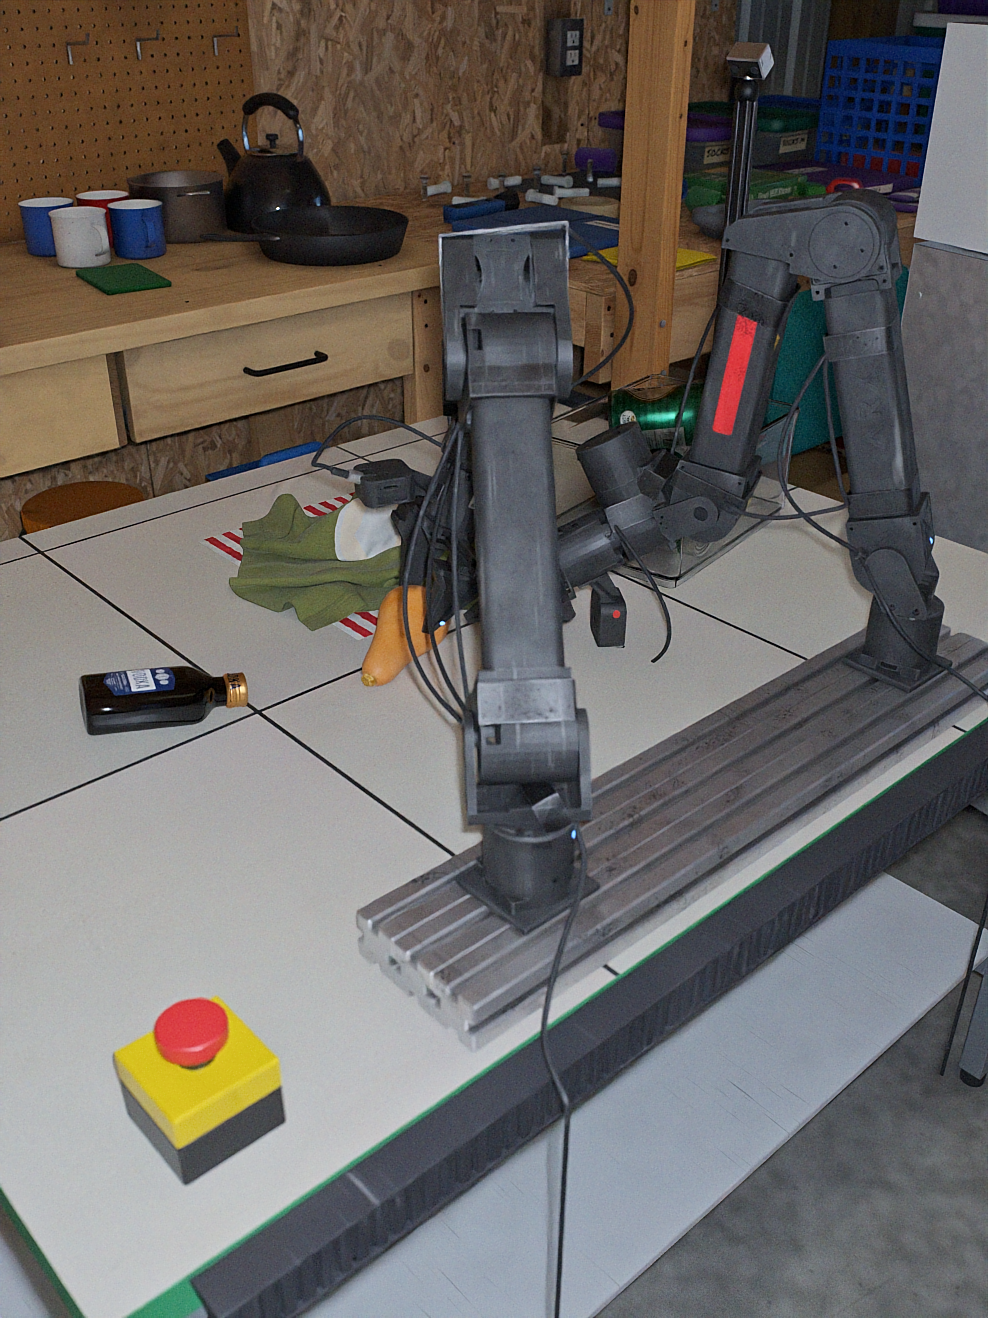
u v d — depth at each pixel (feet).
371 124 8.358
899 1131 5.207
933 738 3.554
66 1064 2.517
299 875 3.031
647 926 2.833
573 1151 4.223
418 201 8.364
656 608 4.246
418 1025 2.616
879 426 3.271
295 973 2.745
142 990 2.696
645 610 4.233
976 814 7.104
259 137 7.852
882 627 3.535
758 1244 4.750
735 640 4.057
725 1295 4.569
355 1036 2.589
